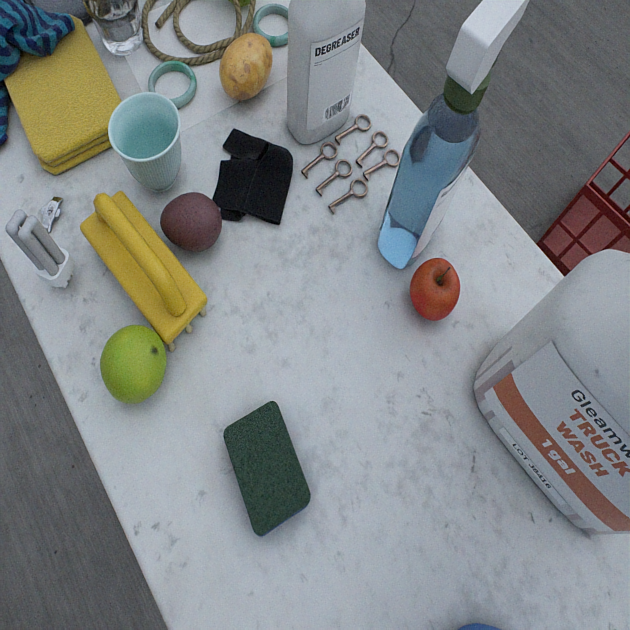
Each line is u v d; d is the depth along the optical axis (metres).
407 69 1.748
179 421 0.484
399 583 0.445
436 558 0.456
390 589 0.443
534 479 0.482
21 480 1.129
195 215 0.510
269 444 0.452
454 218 0.606
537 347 0.388
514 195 1.569
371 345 0.532
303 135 0.613
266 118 0.643
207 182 0.596
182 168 0.601
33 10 0.616
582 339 0.343
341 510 0.465
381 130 0.651
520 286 0.577
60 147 0.562
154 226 0.567
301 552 0.448
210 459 0.473
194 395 0.495
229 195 0.588
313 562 0.446
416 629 0.432
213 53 0.667
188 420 0.485
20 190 0.570
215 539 0.446
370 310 0.548
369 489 0.475
